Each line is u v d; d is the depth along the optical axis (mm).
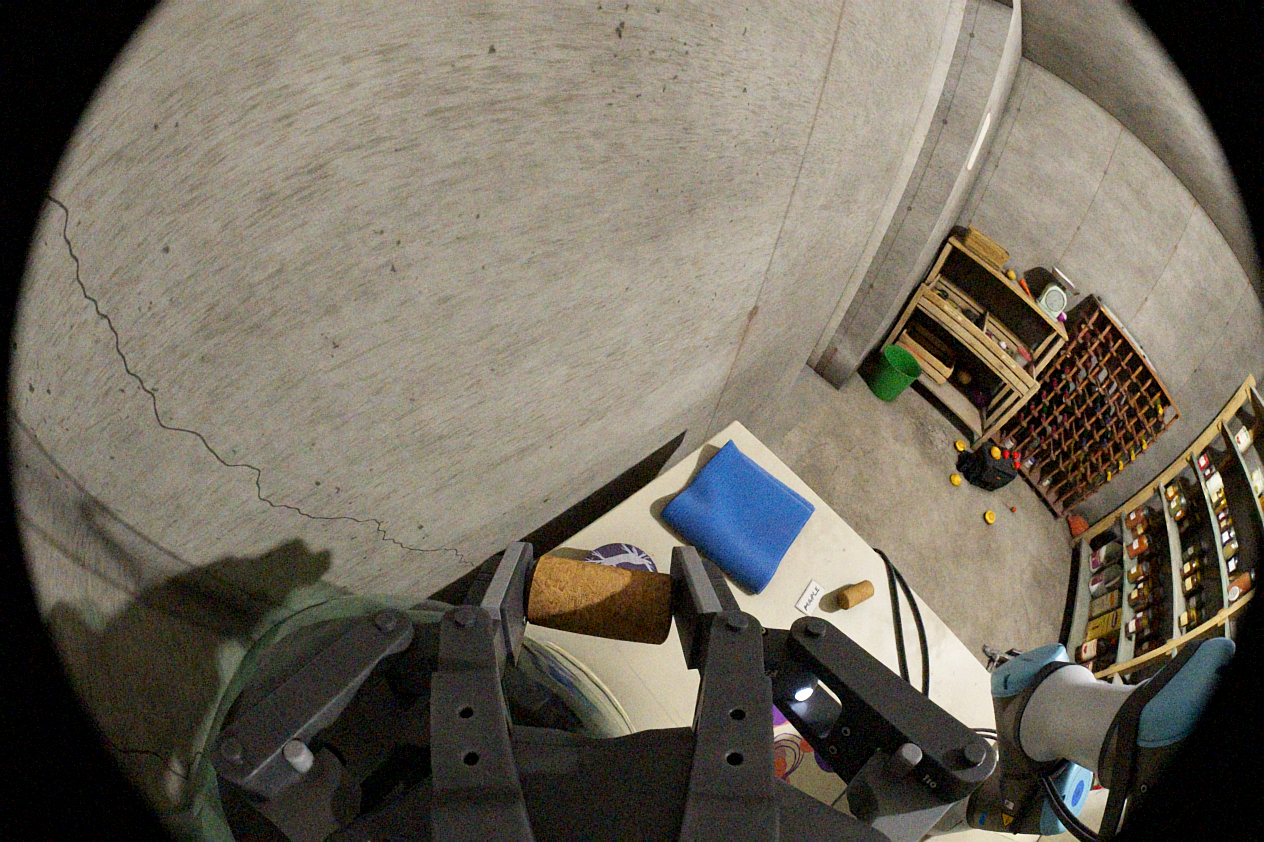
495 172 145
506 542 417
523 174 156
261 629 174
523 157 149
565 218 192
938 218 1029
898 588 375
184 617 91
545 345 253
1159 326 587
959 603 1130
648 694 299
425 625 70
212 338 88
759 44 164
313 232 103
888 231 1235
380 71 77
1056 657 139
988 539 1327
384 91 85
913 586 1194
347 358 153
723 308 388
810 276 497
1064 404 1212
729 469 463
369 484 213
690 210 251
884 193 483
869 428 1711
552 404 303
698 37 143
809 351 793
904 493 1480
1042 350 1370
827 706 65
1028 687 142
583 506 501
